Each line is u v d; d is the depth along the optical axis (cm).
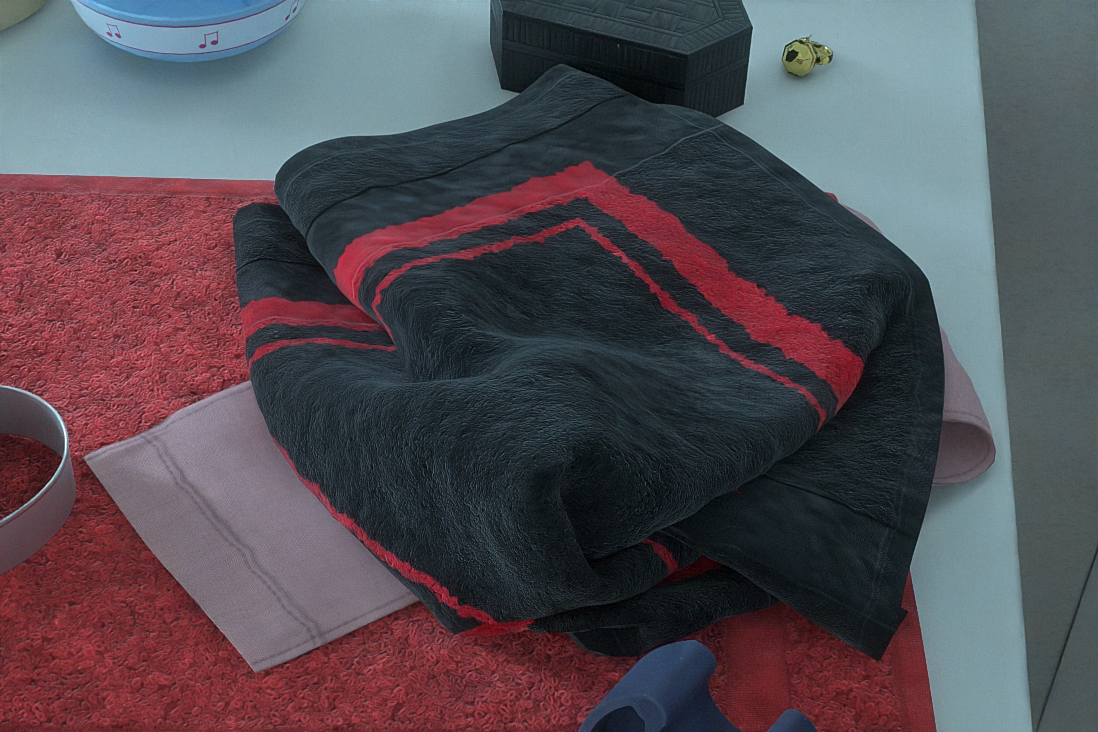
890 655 59.3
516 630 59.0
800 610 58.8
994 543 63.4
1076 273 104.8
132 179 75.2
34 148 77.2
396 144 74.2
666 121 76.0
